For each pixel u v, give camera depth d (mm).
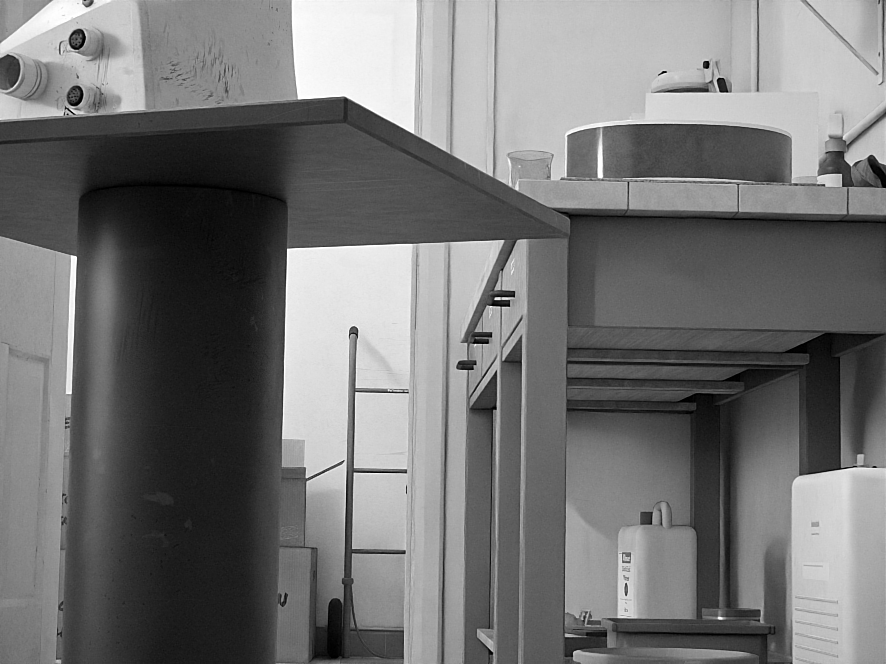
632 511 4648
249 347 1035
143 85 1013
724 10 4788
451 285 4692
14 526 4296
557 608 2731
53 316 4529
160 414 1013
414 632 4589
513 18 4768
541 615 2729
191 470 1012
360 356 6873
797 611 2585
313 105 872
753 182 2781
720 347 3290
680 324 2798
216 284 1026
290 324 6877
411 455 4688
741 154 2809
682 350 3351
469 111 4739
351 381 6650
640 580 3866
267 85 1050
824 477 2453
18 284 4304
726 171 2800
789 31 4086
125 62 1026
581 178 2771
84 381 1037
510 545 3325
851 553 2334
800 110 3547
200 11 1035
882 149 3304
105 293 1031
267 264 1050
